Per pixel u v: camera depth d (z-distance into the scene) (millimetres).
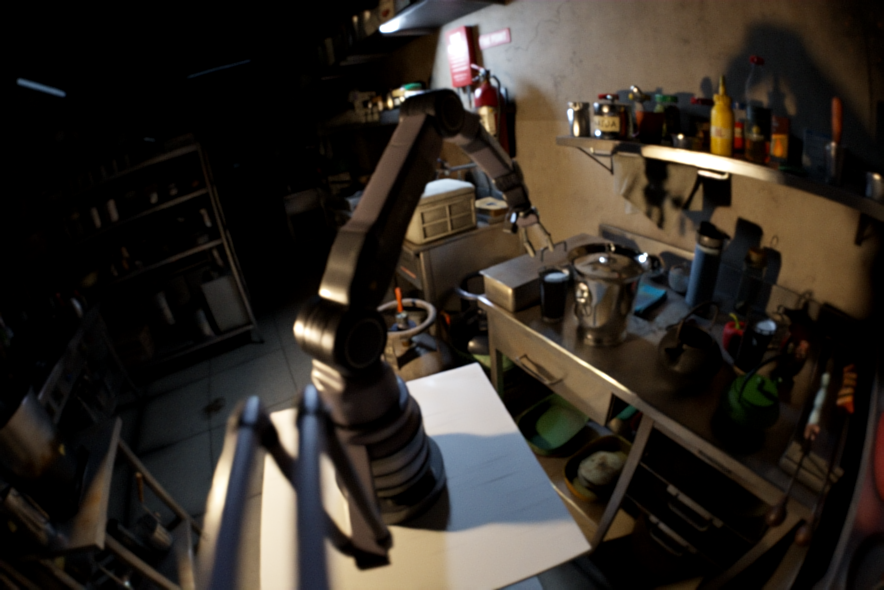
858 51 289
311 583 98
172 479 1439
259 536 1197
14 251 1359
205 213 2353
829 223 561
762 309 814
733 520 498
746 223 808
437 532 524
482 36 1461
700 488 599
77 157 2441
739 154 663
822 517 319
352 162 3760
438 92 486
